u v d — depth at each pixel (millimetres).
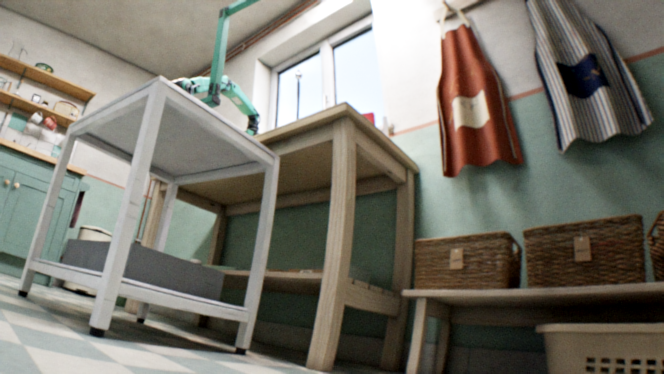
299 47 2464
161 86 978
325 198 1658
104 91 3660
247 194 2105
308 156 1446
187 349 927
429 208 1156
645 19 393
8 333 552
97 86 3642
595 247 406
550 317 572
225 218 2407
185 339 1199
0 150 2584
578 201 598
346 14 2003
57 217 2655
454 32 1151
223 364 762
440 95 1184
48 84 3406
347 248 963
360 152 1148
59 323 851
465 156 990
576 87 629
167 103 1021
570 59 655
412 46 1407
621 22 475
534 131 787
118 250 841
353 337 1268
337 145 1092
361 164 1355
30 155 2648
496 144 874
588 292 387
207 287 1084
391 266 1243
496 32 973
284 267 1825
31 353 464
